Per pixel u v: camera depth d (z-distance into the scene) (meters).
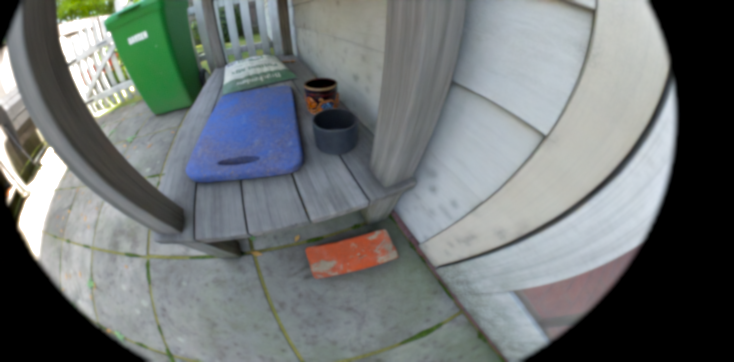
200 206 0.261
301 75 0.785
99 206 0.338
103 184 0.102
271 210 0.270
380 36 0.339
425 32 0.142
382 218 0.450
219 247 0.290
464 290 0.195
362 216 0.483
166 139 0.792
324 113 0.405
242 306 0.220
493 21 0.138
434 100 0.203
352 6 0.396
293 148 0.363
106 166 0.113
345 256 0.337
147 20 0.605
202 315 0.156
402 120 0.214
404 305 0.232
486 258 0.170
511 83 0.144
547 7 0.075
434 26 0.140
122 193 0.124
